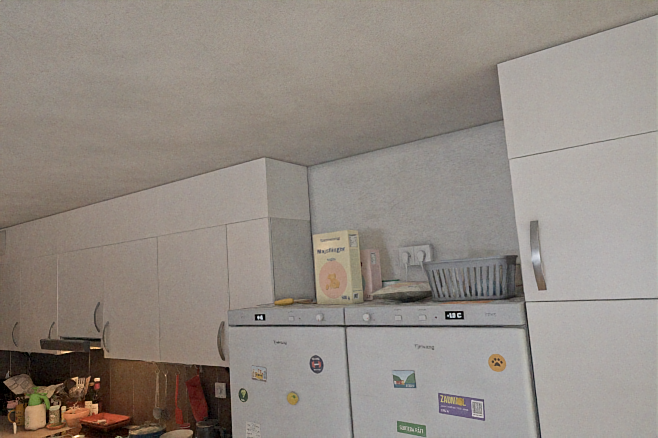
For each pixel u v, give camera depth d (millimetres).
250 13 1098
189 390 2992
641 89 1242
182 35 1173
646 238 1214
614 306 1246
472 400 1398
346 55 1340
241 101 1626
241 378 1950
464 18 1185
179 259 2717
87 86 1424
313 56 1333
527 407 1312
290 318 1820
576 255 1304
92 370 3807
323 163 2589
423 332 1500
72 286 3403
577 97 1329
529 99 1403
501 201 2025
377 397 1582
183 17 1095
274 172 2417
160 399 3281
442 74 1517
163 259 2803
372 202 2395
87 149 2047
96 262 3234
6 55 1210
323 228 2564
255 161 2411
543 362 1337
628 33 1266
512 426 1330
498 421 1353
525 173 1394
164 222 2821
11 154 2043
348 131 2049
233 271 2455
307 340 1765
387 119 1925
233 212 2483
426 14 1155
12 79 1345
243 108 1693
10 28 1091
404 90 1629
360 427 1613
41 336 3633
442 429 1446
